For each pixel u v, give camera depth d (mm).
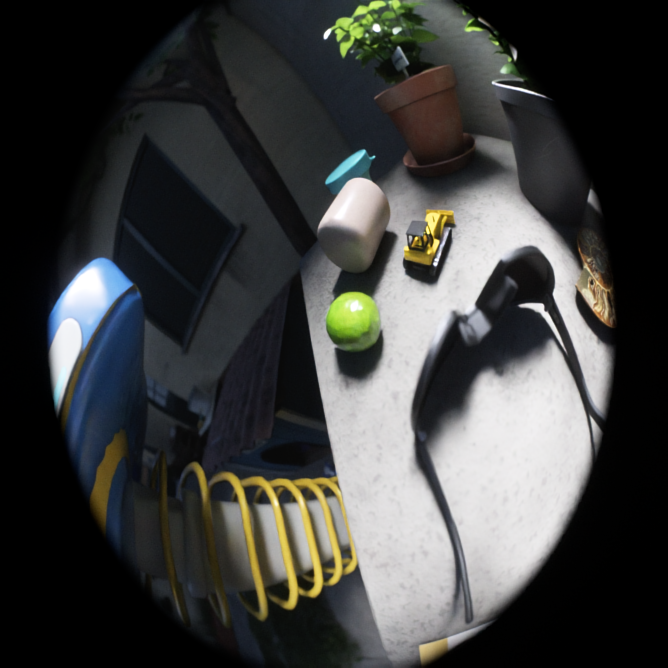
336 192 247
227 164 679
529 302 67
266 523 216
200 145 542
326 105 620
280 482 313
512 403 63
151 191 536
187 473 192
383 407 130
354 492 110
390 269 191
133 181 397
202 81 143
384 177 315
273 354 635
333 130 736
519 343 71
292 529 243
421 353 128
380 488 100
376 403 136
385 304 175
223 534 142
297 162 804
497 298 66
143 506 62
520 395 60
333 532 262
